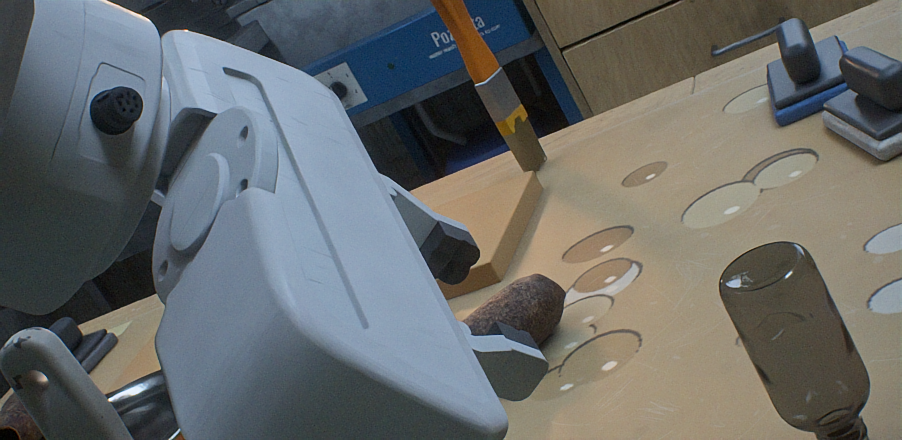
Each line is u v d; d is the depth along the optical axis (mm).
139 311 1269
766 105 936
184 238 382
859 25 985
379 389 315
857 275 677
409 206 459
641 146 988
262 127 375
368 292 356
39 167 317
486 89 1020
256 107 433
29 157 316
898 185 738
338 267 363
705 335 700
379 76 2472
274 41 2543
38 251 327
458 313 886
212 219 372
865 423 568
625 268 819
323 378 312
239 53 459
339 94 2489
